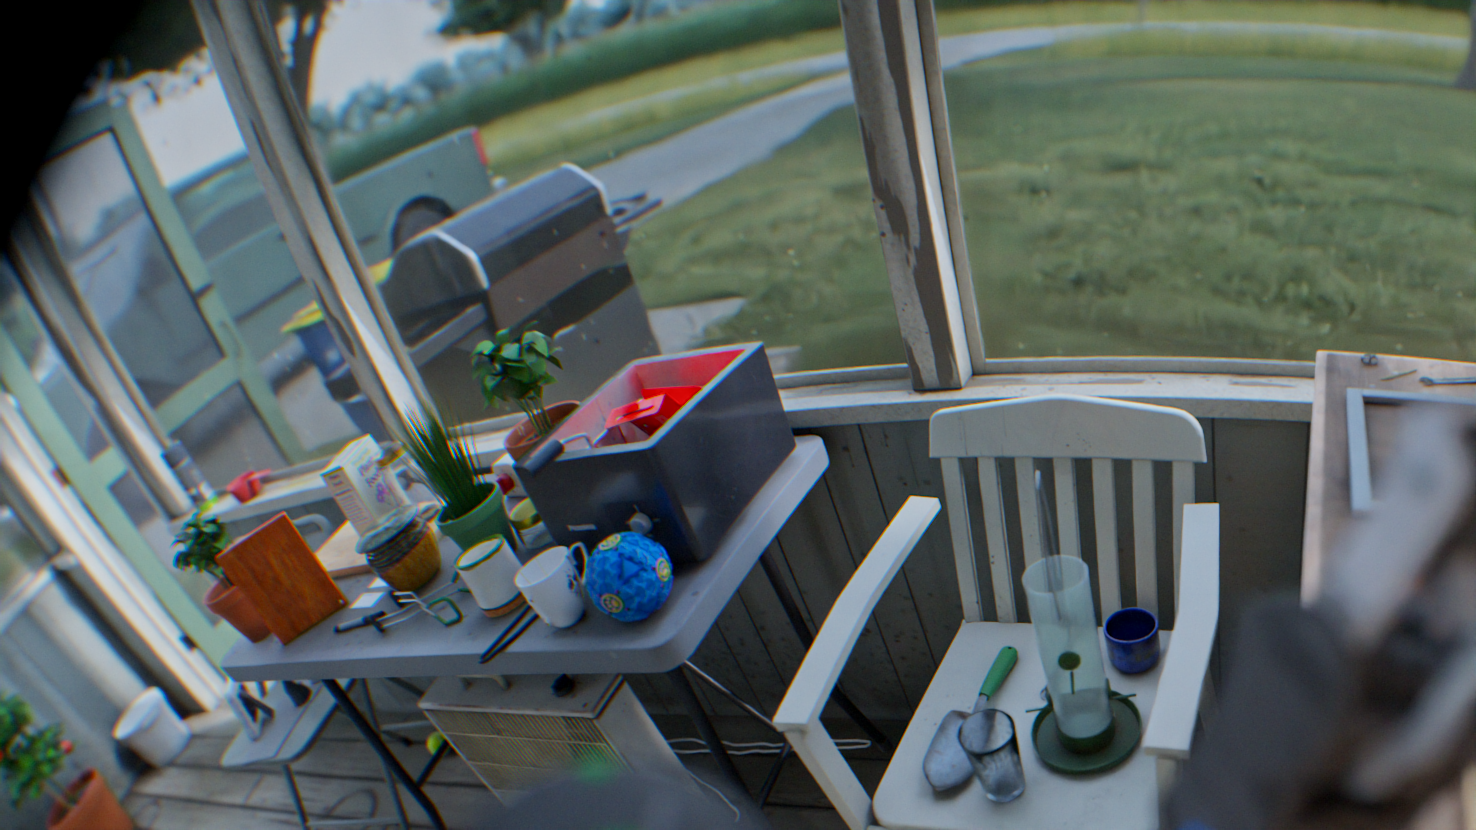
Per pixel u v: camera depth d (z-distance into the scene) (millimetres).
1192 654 1080
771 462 1127
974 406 1181
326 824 1357
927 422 1266
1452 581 252
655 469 879
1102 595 1386
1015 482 1366
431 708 1128
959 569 1357
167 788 1505
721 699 1774
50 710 1143
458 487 922
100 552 1193
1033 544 1328
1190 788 323
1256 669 282
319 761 1638
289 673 899
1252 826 293
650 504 918
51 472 959
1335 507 891
